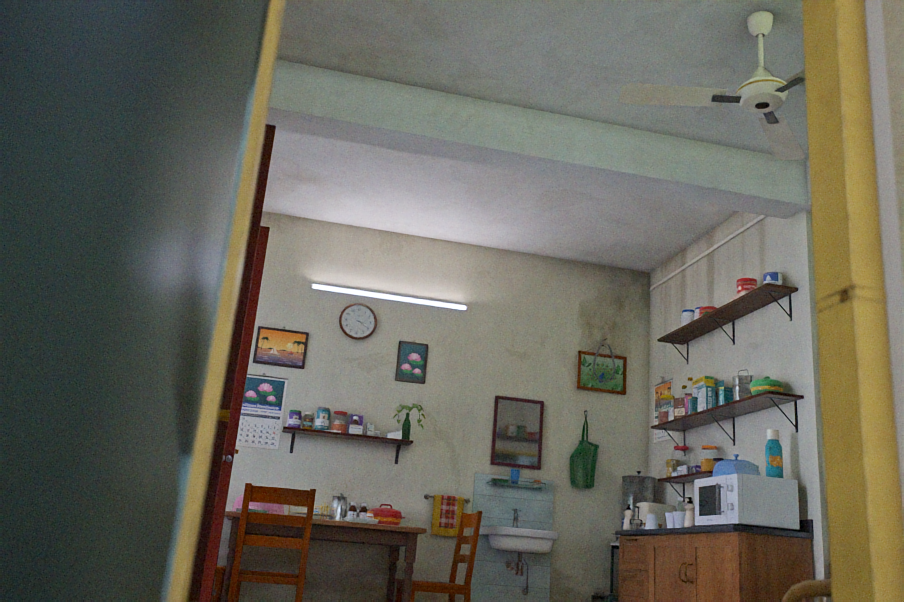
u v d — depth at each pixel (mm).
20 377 69
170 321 102
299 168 5590
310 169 5591
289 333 6111
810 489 4550
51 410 69
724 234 5845
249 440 5857
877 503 1167
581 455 6352
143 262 74
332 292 6289
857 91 1362
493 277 6620
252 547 5678
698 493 4865
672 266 6566
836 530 1218
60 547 66
